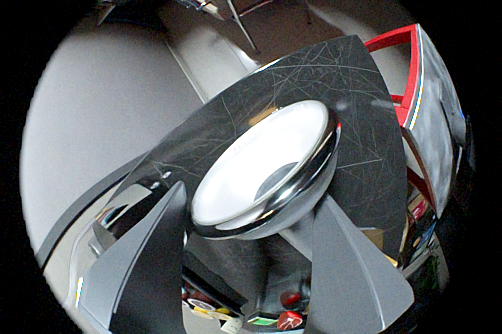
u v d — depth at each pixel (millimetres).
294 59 95
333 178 125
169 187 156
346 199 130
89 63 205
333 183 127
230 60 857
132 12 345
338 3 466
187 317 270
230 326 269
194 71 911
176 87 711
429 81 62
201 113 122
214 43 815
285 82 104
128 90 408
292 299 214
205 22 741
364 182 121
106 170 280
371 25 474
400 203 120
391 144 102
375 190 122
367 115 100
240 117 119
